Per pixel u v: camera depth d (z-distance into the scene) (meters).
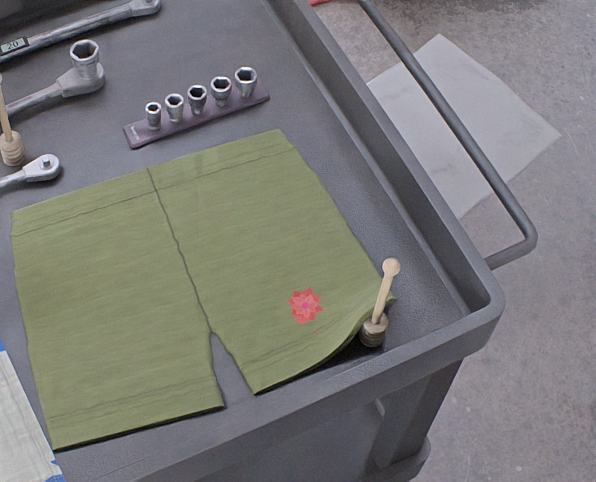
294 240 0.810
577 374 1.703
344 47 2.061
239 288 0.786
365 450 1.063
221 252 0.801
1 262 0.794
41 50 0.910
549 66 2.067
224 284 0.787
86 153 0.851
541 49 2.091
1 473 0.703
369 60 2.046
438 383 0.847
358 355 0.766
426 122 1.968
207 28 0.930
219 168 0.842
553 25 2.132
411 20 2.112
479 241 1.834
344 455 1.059
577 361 1.716
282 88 0.895
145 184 0.831
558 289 1.789
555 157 1.942
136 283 0.784
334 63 0.857
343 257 0.803
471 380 1.691
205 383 0.744
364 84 0.840
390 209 0.834
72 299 0.774
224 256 0.799
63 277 0.784
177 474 0.688
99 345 0.756
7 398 0.734
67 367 0.745
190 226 0.812
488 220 1.858
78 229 0.807
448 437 1.637
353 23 2.098
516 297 1.777
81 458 0.714
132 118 0.872
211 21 0.935
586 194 1.900
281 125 0.874
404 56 0.879
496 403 1.671
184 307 0.775
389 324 0.780
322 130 0.873
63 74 0.877
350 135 0.871
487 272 0.752
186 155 0.848
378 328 0.749
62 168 0.842
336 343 0.755
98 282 0.783
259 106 0.884
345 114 0.877
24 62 0.902
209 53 0.914
